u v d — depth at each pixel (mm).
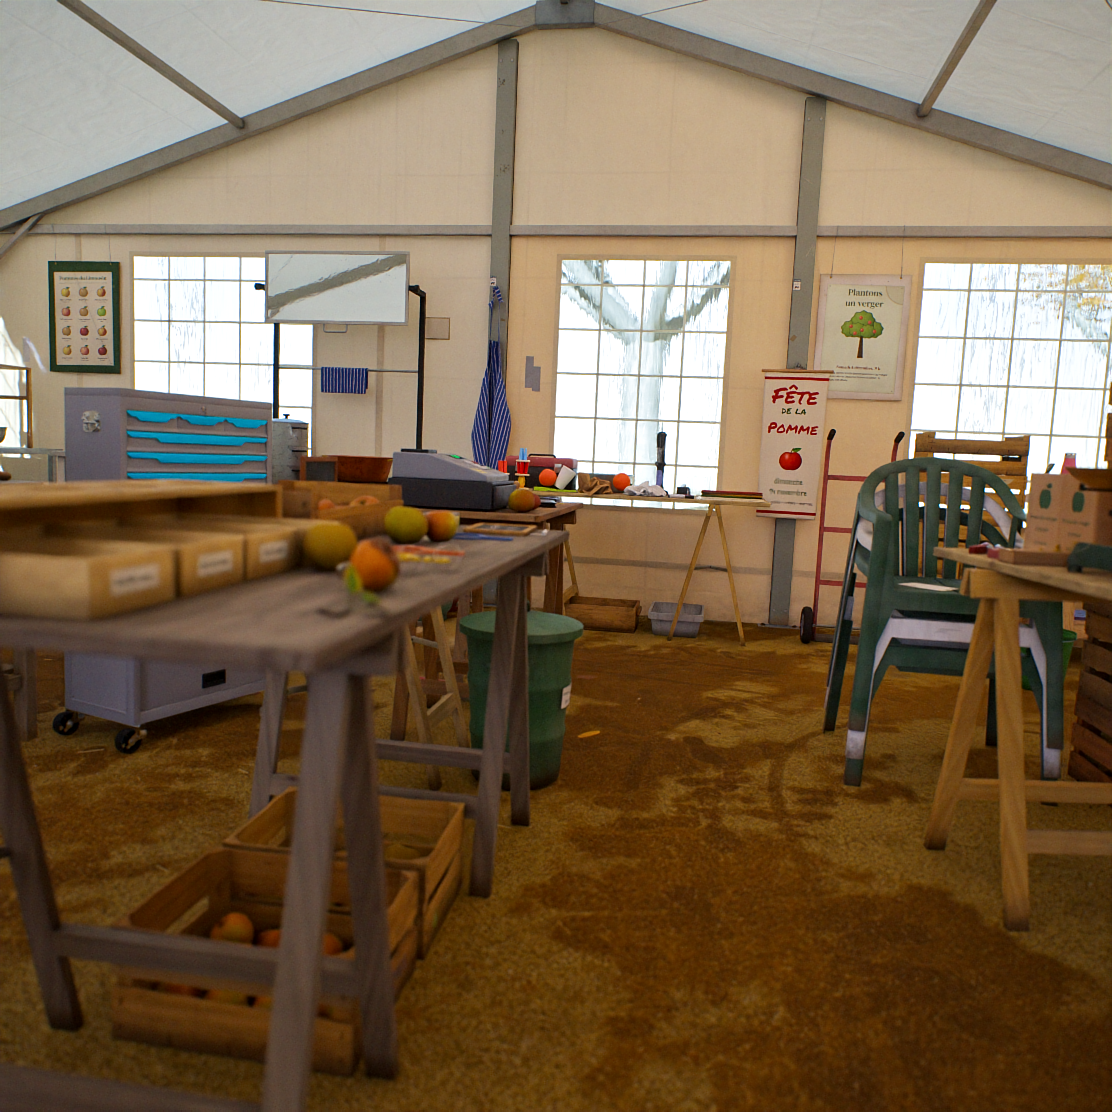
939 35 4215
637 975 1665
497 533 2103
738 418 5311
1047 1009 1616
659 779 2694
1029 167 4916
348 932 1663
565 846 2202
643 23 5093
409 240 5539
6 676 2683
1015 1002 1633
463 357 5556
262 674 3172
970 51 4255
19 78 4591
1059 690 2603
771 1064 1434
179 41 4676
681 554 5444
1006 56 4174
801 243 5103
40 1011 1484
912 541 3076
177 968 1351
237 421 3039
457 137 5433
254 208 5687
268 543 1276
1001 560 1988
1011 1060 1470
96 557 1065
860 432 5206
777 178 5148
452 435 5619
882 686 3983
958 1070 1439
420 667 3951
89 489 1172
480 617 2583
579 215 5351
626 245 5318
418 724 2512
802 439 5176
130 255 5861
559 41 5270
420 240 5528
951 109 4886
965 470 3079
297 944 1030
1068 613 4483
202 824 2235
